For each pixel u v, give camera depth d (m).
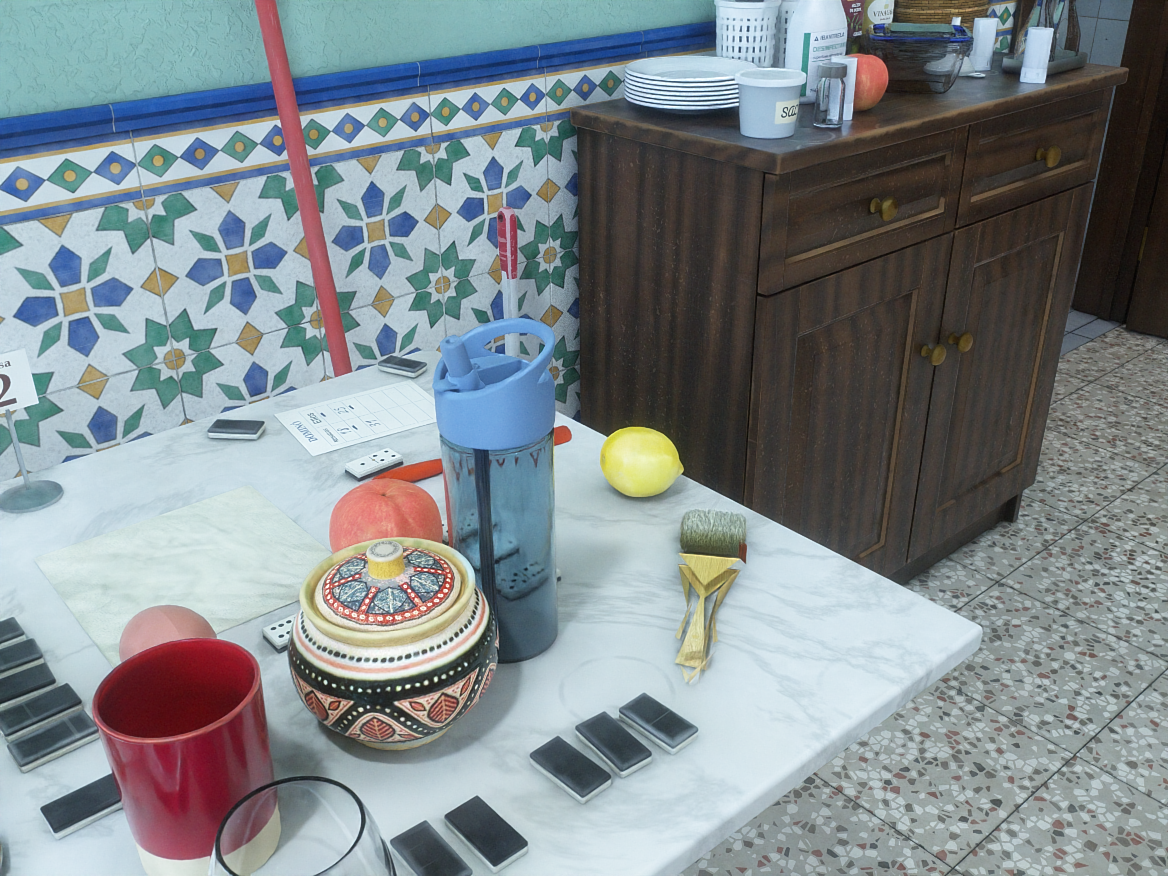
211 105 1.315
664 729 0.708
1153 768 1.719
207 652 0.631
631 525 0.939
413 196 1.553
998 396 2.053
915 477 1.948
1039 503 2.413
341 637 0.652
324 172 1.452
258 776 0.606
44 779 0.687
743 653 0.789
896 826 1.621
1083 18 3.608
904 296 1.738
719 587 0.859
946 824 1.624
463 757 0.700
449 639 0.669
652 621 0.822
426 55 1.490
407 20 1.454
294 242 1.458
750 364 1.562
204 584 0.866
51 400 1.323
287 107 1.307
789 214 1.483
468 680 0.675
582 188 1.711
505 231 1.566
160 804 0.578
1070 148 1.909
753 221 1.475
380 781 0.683
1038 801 1.661
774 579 0.868
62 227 1.263
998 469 2.177
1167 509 2.386
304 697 0.677
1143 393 2.890
